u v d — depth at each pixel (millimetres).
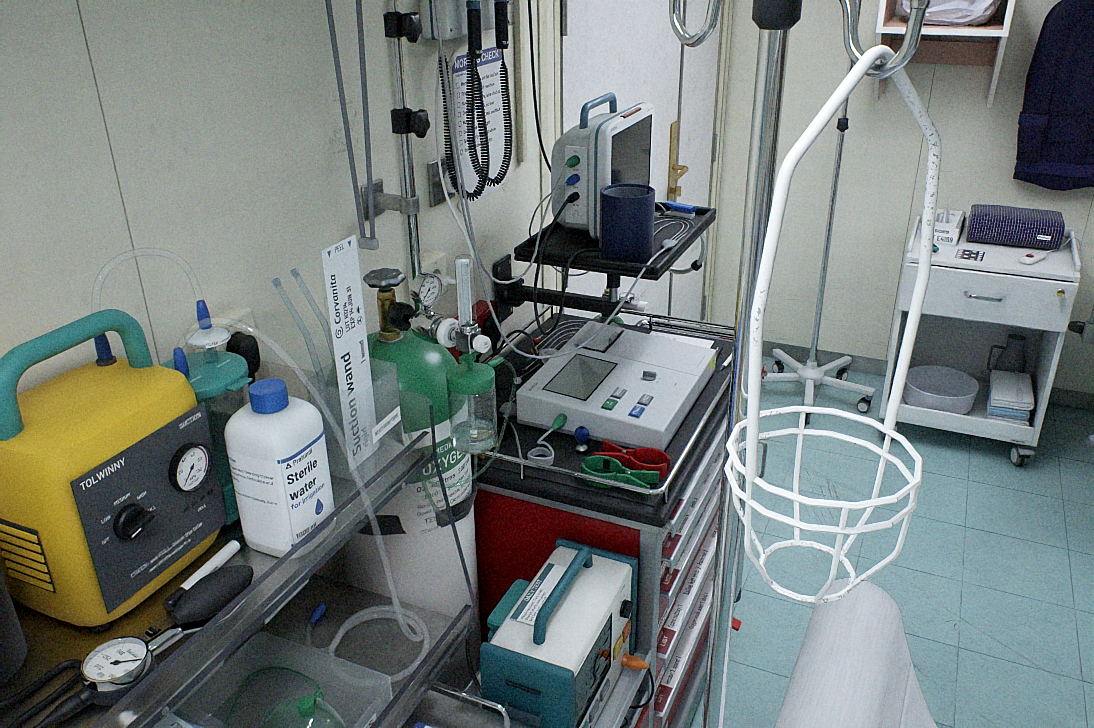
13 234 970
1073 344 3551
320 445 1060
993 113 3343
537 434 1755
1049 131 3215
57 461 873
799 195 3752
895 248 3680
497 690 1390
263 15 1250
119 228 1091
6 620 895
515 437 1737
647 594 1607
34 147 975
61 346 918
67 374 1007
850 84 366
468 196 1729
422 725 1332
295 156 1358
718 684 585
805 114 3614
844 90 365
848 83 366
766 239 379
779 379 3694
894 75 377
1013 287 2999
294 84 1330
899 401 463
